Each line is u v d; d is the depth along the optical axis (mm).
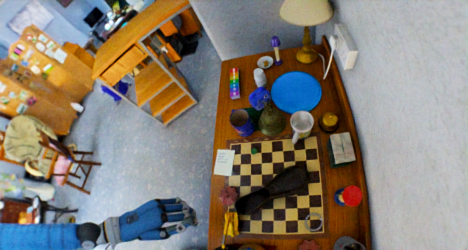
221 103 867
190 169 1614
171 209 497
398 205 296
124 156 1969
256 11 881
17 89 1739
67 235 311
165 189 1608
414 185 245
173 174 1648
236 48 1148
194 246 1305
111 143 2160
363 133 505
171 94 1736
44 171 1836
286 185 574
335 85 713
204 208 1423
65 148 1738
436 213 179
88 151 2185
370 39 361
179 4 1040
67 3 2843
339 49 541
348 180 561
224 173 716
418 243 210
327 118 625
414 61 220
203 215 1399
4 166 1737
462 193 134
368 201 466
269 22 945
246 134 734
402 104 279
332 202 550
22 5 1737
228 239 604
